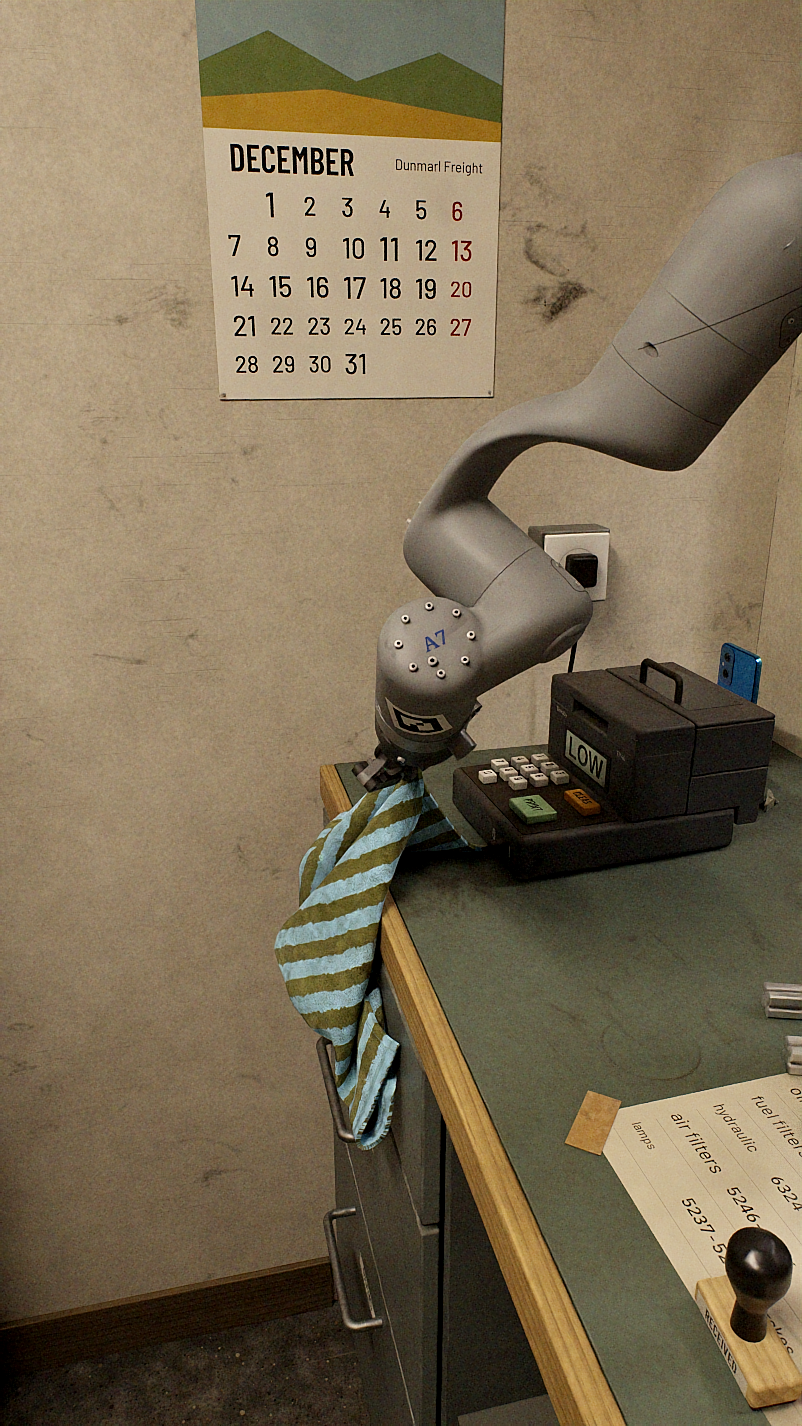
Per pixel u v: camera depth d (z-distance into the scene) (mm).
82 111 951
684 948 849
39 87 937
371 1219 1112
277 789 1243
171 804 1216
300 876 1002
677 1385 486
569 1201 592
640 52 1051
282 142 999
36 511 1064
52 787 1173
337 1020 887
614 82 1055
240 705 1194
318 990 907
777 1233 570
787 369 1213
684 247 526
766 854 1011
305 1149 1450
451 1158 785
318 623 1182
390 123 1016
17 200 964
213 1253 1476
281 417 1091
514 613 633
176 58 955
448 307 1091
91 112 953
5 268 981
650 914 901
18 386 1019
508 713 1284
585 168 1078
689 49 1062
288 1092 1408
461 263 1079
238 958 1313
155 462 1076
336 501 1137
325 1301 1548
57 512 1070
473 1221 813
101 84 948
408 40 994
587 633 1271
